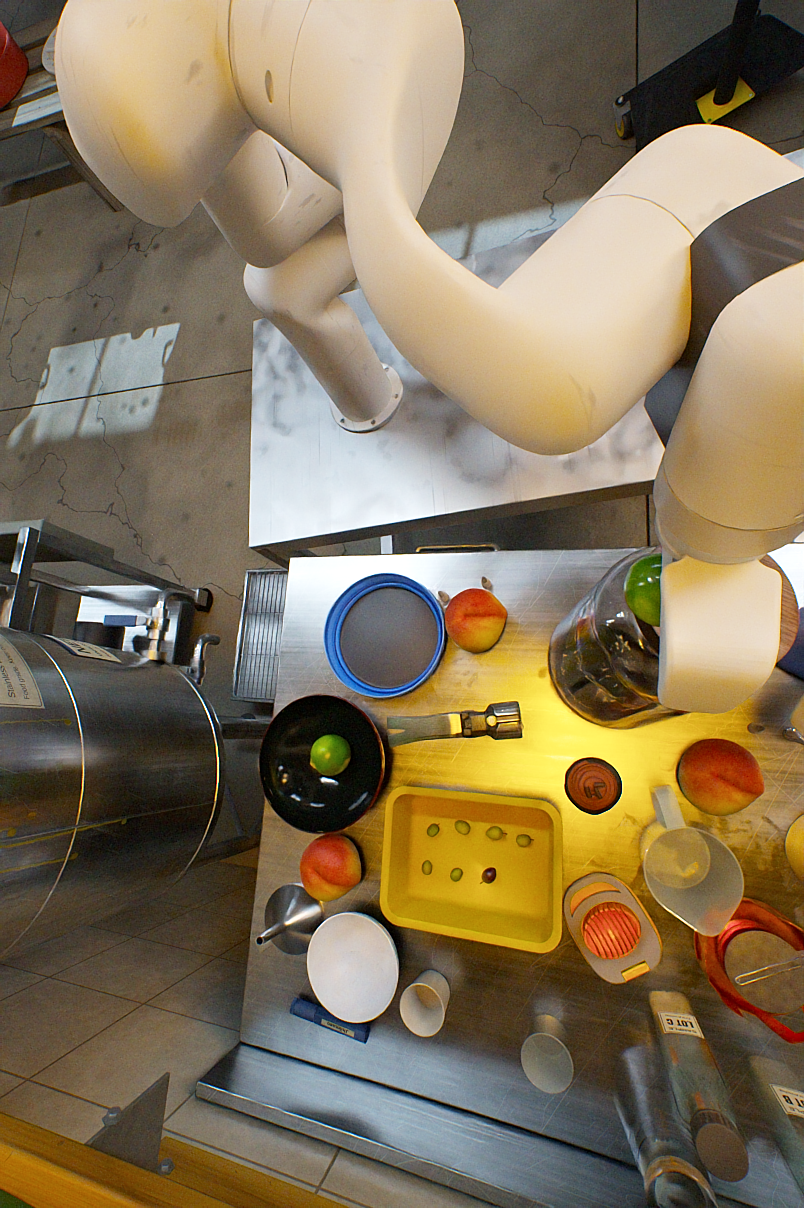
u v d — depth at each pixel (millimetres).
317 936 712
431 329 224
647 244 201
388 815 700
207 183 307
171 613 1811
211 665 1922
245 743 1816
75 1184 323
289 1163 598
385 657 814
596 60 1967
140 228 2566
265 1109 651
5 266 2838
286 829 811
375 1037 712
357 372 795
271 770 775
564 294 200
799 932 598
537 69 2040
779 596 287
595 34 1992
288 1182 575
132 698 858
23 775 636
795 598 456
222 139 292
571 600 755
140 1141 431
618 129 1849
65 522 2301
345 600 841
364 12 226
